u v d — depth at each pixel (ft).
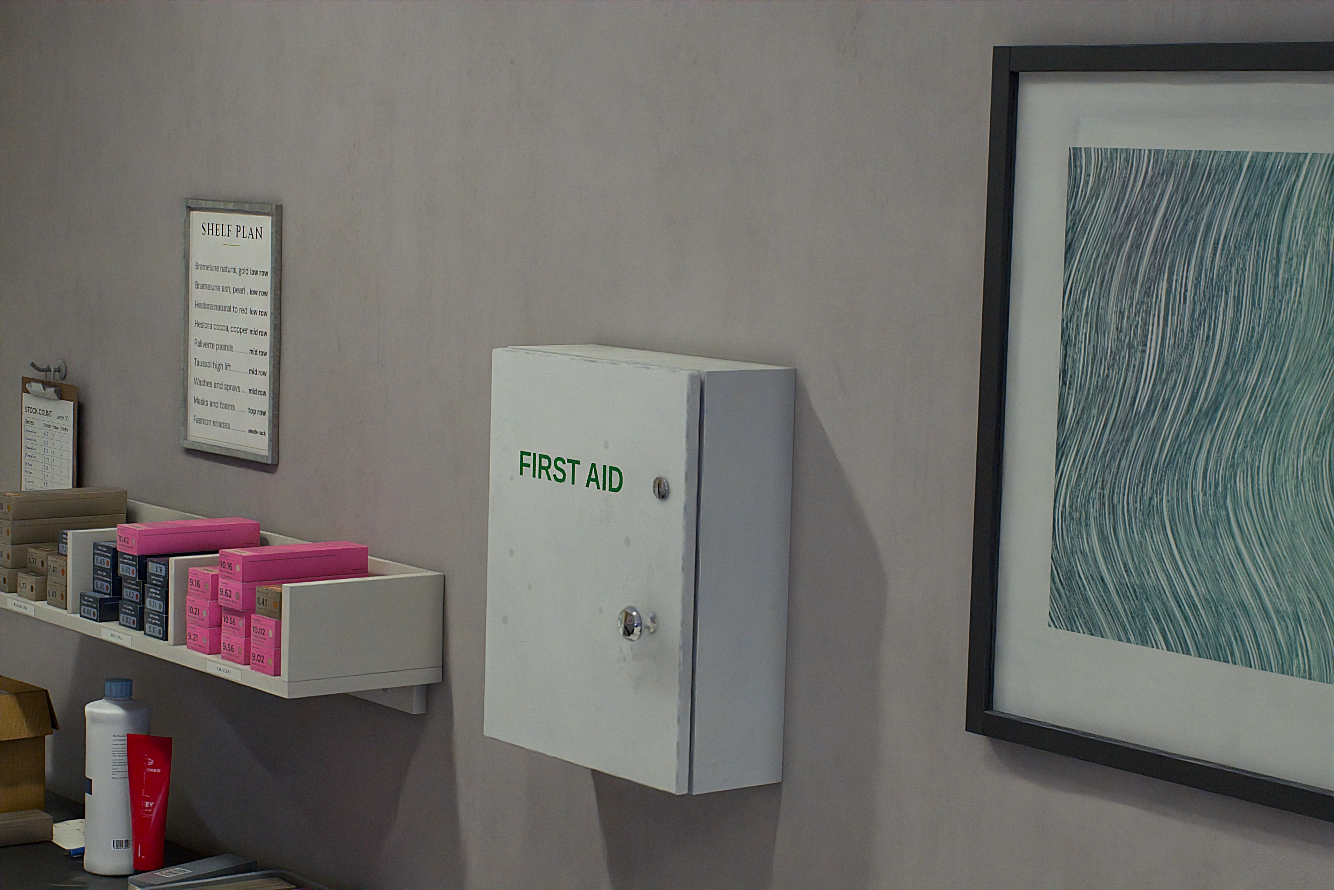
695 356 9.440
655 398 8.934
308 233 11.295
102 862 11.636
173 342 12.173
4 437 13.468
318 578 10.735
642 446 8.995
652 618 8.971
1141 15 7.883
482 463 10.430
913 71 8.593
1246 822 7.710
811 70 8.949
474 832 10.566
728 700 9.024
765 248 9.155
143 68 12.279
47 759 13.256
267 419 11.568
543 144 10.060
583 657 9.281
